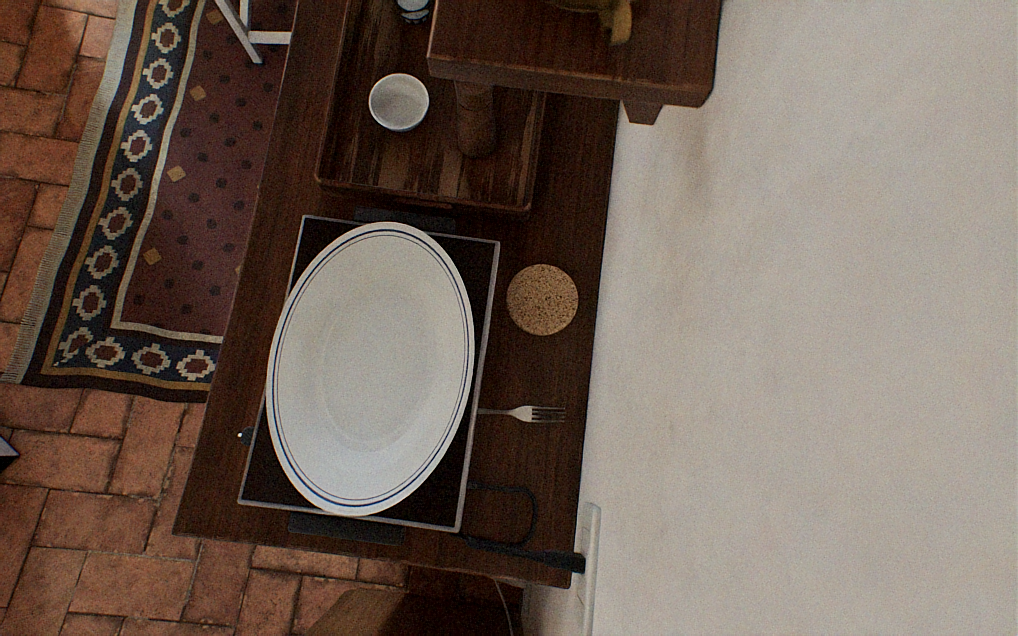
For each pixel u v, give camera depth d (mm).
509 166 886
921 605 172
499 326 841
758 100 340
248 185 1870
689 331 402
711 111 426
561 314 838
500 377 826
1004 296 157
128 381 1743
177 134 1905
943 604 165
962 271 171
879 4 235
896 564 183
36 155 1895
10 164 1888
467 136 832
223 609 1622
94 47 1973
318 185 853
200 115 1919
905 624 177
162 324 1778
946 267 177
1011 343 153
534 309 840
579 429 810
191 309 1787
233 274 1809
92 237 1834
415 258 793
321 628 1204
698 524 342
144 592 1632
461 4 443
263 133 1907
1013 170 161
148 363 1754
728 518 302
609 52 435
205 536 784
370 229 795
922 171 194
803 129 279
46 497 1686
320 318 784
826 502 220
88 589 1636
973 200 172
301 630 1609
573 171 891
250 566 1644
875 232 212
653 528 430
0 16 1990
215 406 819
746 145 347
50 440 1716
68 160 1892
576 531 780
